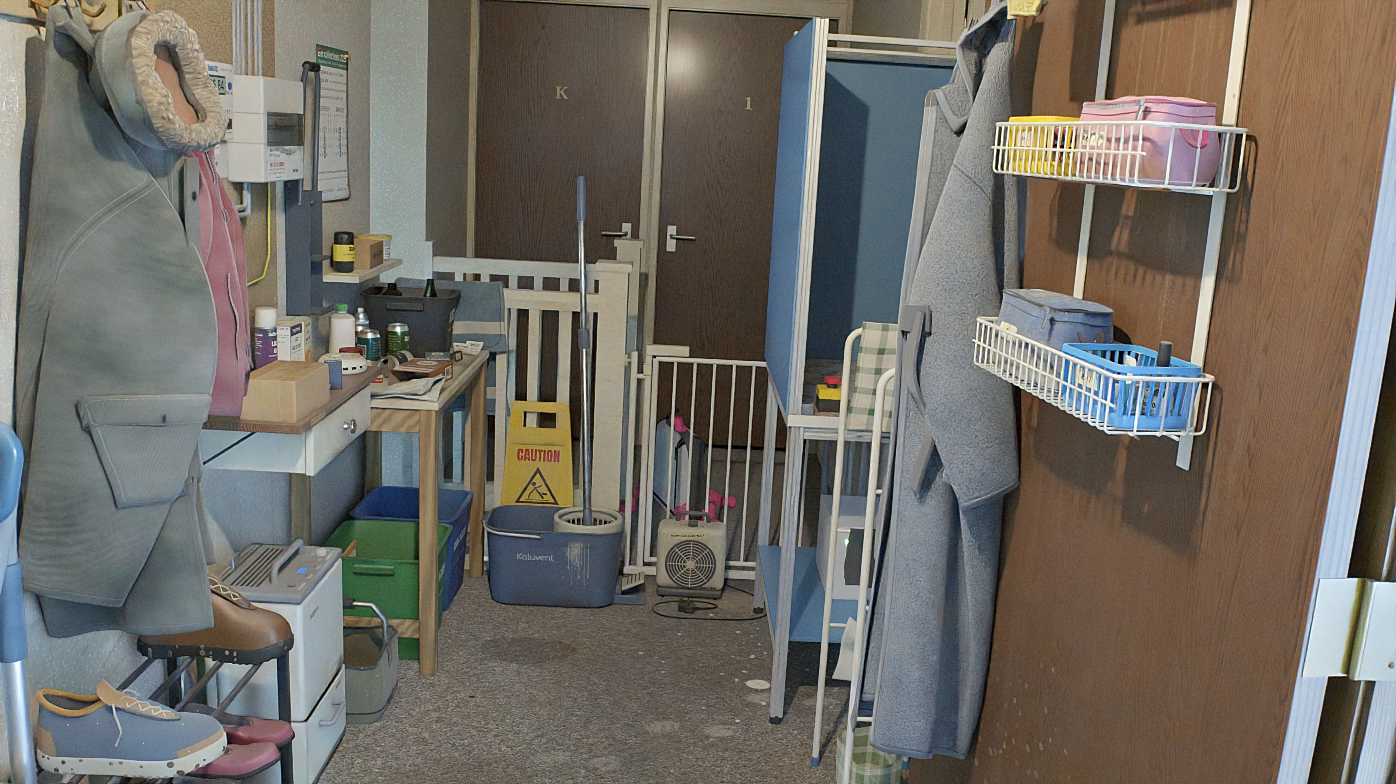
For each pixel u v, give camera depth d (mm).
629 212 5430
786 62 3251
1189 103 1180
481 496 3777
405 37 4370
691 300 5520
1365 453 1059
